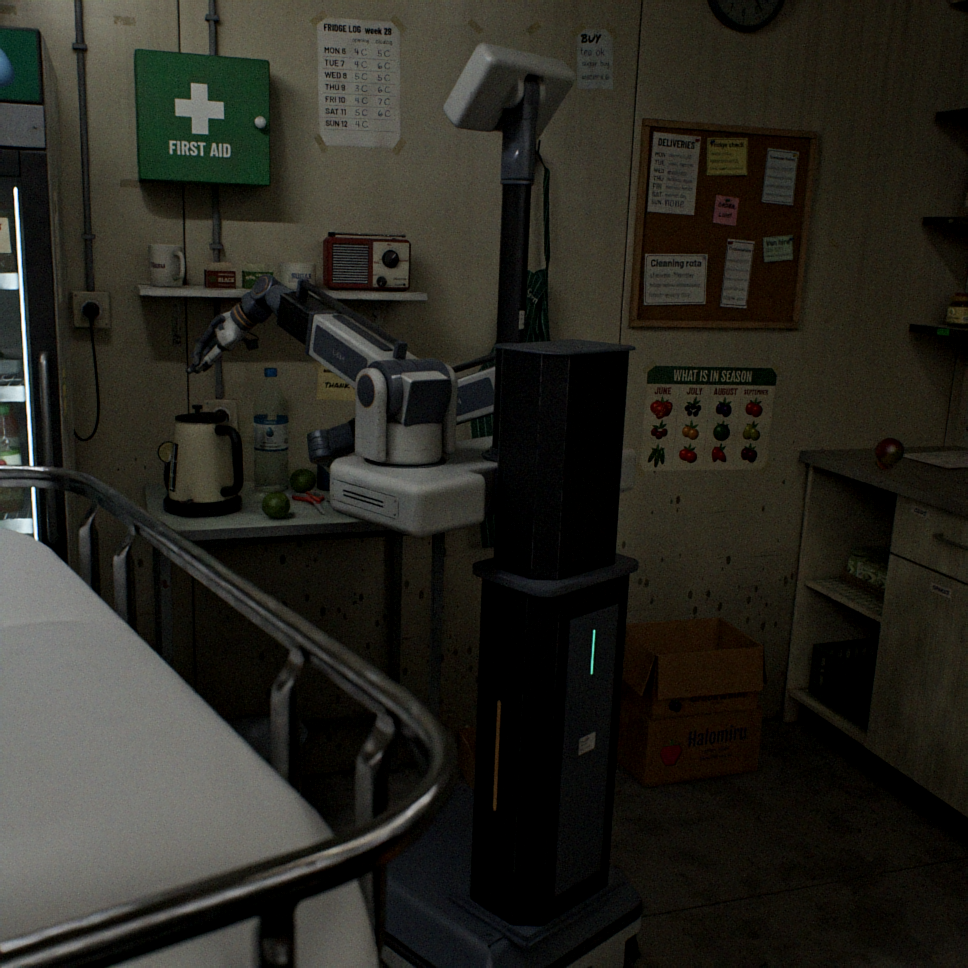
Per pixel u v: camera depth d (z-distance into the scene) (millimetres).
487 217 2861
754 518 3346
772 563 3406
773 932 2433
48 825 629
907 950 2387
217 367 2705
